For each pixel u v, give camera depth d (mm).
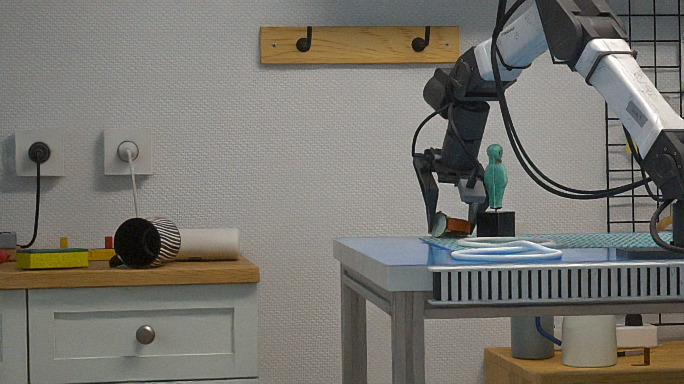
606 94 2279
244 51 3159
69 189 3116
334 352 3201
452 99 2558
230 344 2776
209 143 3153
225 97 3156
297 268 3185
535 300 2068
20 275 2693
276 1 3166
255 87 3164
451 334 3235
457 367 3238
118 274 2717
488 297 2066
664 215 3294
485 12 3228
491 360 3169
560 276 2075
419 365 2096
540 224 3256
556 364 2972
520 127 3245
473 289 2060
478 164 2512
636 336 3176
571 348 2934
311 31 3069
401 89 3207
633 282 2083
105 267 2785
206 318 2769
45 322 2721
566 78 3256
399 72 3205
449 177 2592
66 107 3111
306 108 3180
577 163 3264
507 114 2454
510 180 3245
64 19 3106
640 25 3276
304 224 3185
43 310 2720
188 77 3144
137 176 3134
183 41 3141
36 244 3109
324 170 3188
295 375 3190
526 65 2492
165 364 2752
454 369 3237
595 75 2293
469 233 2630
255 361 2775
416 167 2646
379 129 3202
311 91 3180
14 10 3092
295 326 3188
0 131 3094
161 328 2758
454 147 2590
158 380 2771
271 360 3182
